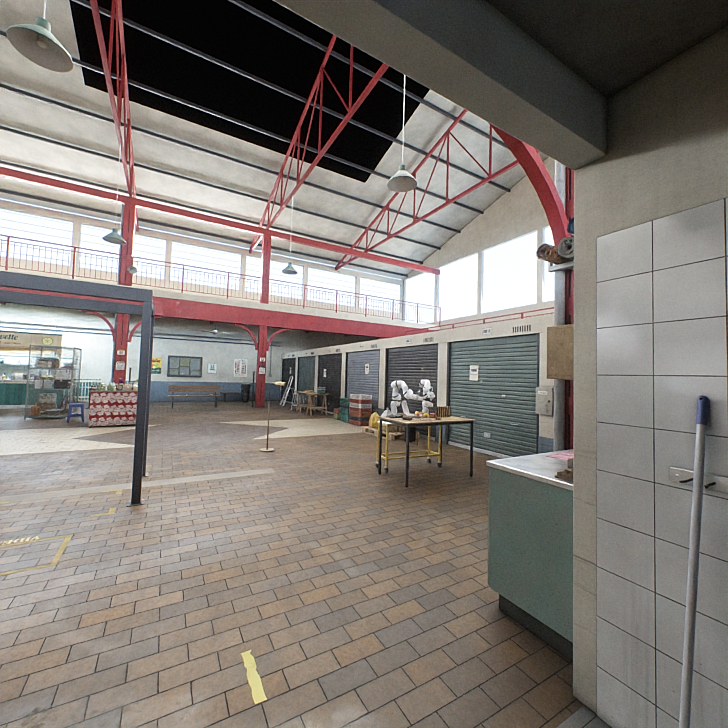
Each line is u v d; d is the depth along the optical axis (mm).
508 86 1178
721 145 1185
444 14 1037
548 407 5298
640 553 1322
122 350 11665
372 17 953
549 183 3137
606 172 1496
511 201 15163
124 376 11684
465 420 4823
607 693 1395
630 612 1341
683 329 1244
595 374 1496
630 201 1413
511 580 1989
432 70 1112
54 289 3244
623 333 1407
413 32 991
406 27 978
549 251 1955
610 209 1476
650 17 1168
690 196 1249
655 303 1319
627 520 1364
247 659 1653
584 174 1576
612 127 1484
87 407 11937
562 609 1734
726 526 1127
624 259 1416
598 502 1457
